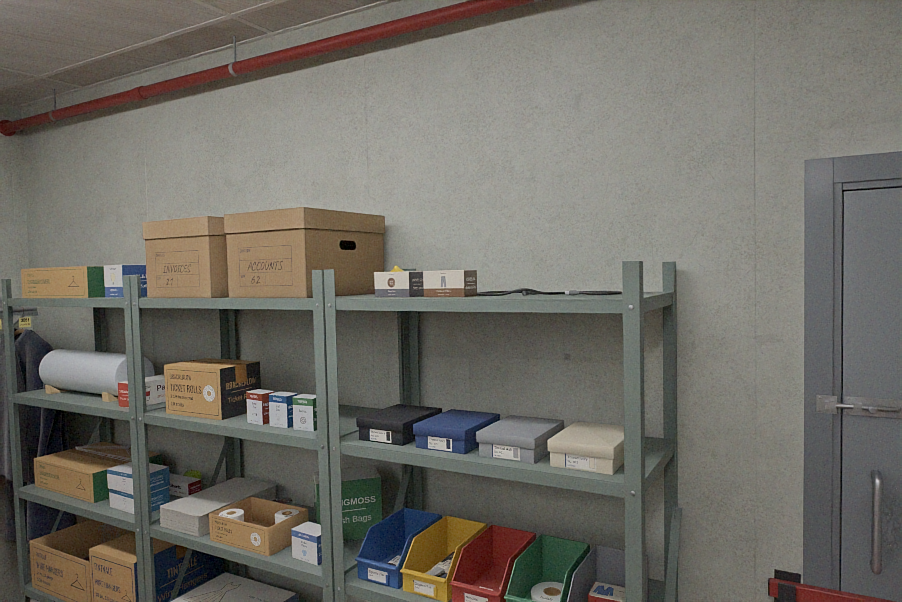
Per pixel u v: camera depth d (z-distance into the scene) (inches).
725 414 65.87
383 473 88.11
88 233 119.39
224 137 100.08
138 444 86.86
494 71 76.68
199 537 83.22
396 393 86.31
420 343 83.97
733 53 63.70
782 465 63.48
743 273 64.33
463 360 80.90
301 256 71.12
